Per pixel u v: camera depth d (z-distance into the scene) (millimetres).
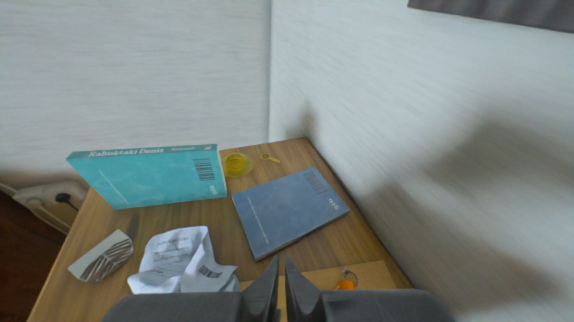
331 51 366
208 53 643
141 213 320
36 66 519
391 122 267
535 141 147
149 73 621
